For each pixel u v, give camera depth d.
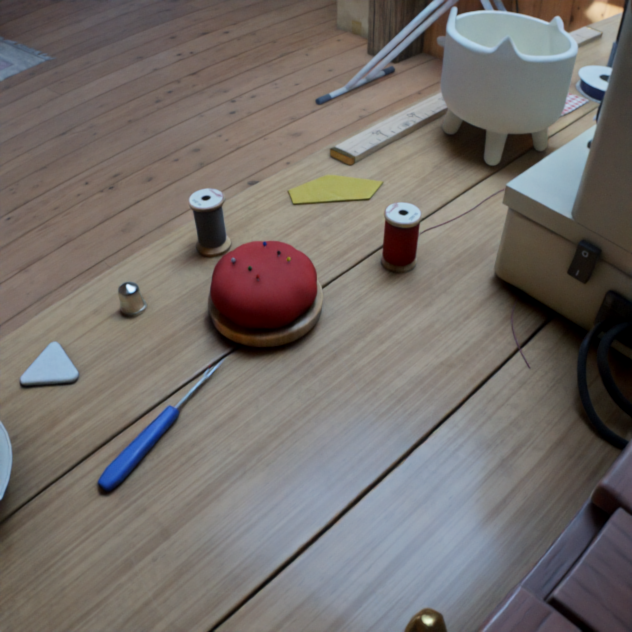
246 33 2.470
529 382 0.397
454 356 0.410
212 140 1.942
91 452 0.376
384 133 0.555
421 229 0.485
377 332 0.423
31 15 2.837
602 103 0.308
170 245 0.481
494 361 0.407
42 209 1.769
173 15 2.653
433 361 0.408
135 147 1.941
